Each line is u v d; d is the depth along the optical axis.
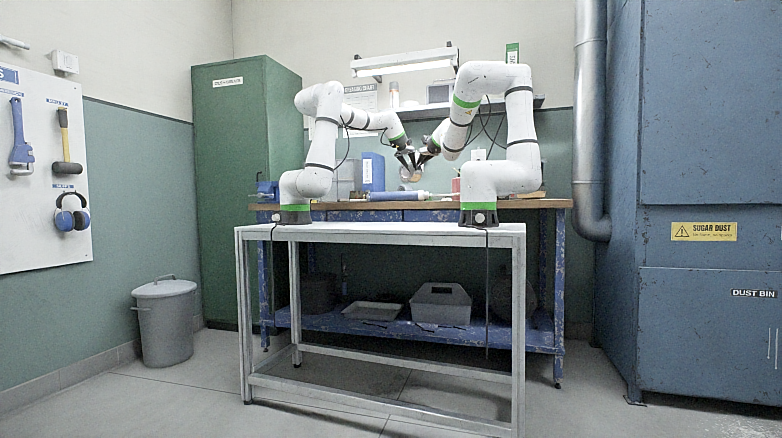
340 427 1.418
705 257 1.445
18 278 1.568
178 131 2.360
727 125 1.380
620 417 1.454
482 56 2.315
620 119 1.702
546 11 2.193
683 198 1.436
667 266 1.484
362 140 2.586
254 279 2.381
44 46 1.658
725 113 1.380
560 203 1.591
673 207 1.466
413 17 2.427
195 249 2.495
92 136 1.856
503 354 2.059
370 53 2.529
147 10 2.148
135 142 2.078
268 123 2.284
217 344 2.270
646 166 1.465
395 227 1.381
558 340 1.662
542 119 2.236
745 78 1.356
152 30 2.180
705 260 1.445
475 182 1.302
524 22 2.232
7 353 1.533
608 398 1.593
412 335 1.858
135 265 2.079
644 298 1.496
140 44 2.106
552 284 2.279
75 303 1.782
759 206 1.385
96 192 1.875
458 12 2.341
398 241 1.279
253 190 2.341
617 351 1.738
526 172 1.313
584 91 1.828
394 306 2.284
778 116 1.335
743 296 1.398
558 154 2.222
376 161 2.328
